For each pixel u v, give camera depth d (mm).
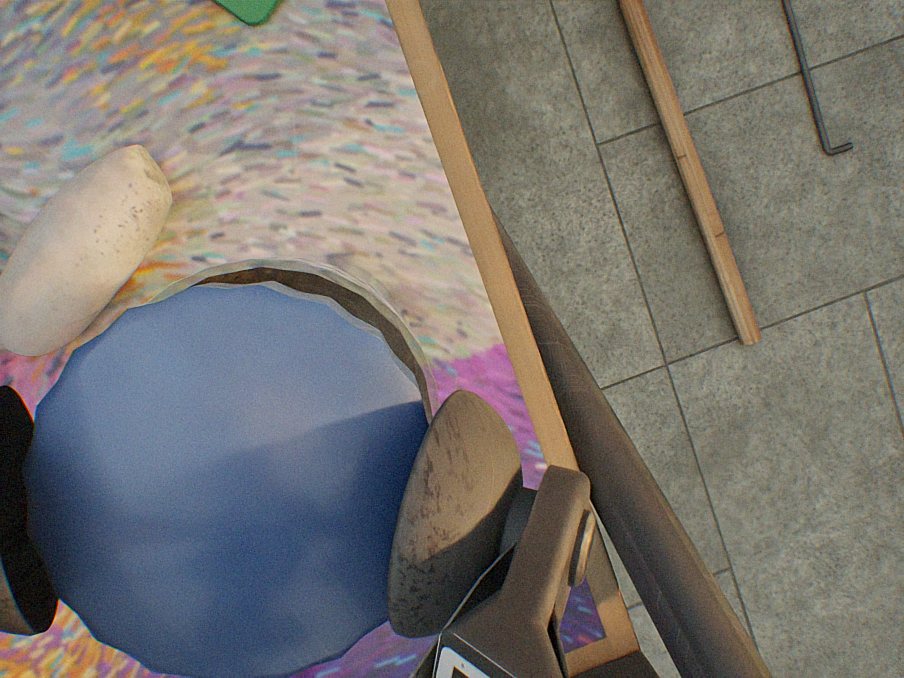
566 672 96
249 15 270
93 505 119
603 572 311
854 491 1053
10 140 271
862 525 1060
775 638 1066
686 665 264
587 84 957
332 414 122
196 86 275
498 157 956
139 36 272
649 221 984
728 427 1025
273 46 276
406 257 289
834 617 1071
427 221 289
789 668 1073
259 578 123
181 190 279
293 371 120
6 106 270
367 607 126
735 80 975
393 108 283
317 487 123
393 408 122
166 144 276
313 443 122
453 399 121
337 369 121
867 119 998
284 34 276
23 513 141
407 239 289
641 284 994
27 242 250
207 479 121
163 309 117
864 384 1038
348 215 286
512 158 958
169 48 273
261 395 120
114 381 118
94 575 121
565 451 304
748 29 970
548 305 391
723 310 1007
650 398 1010
